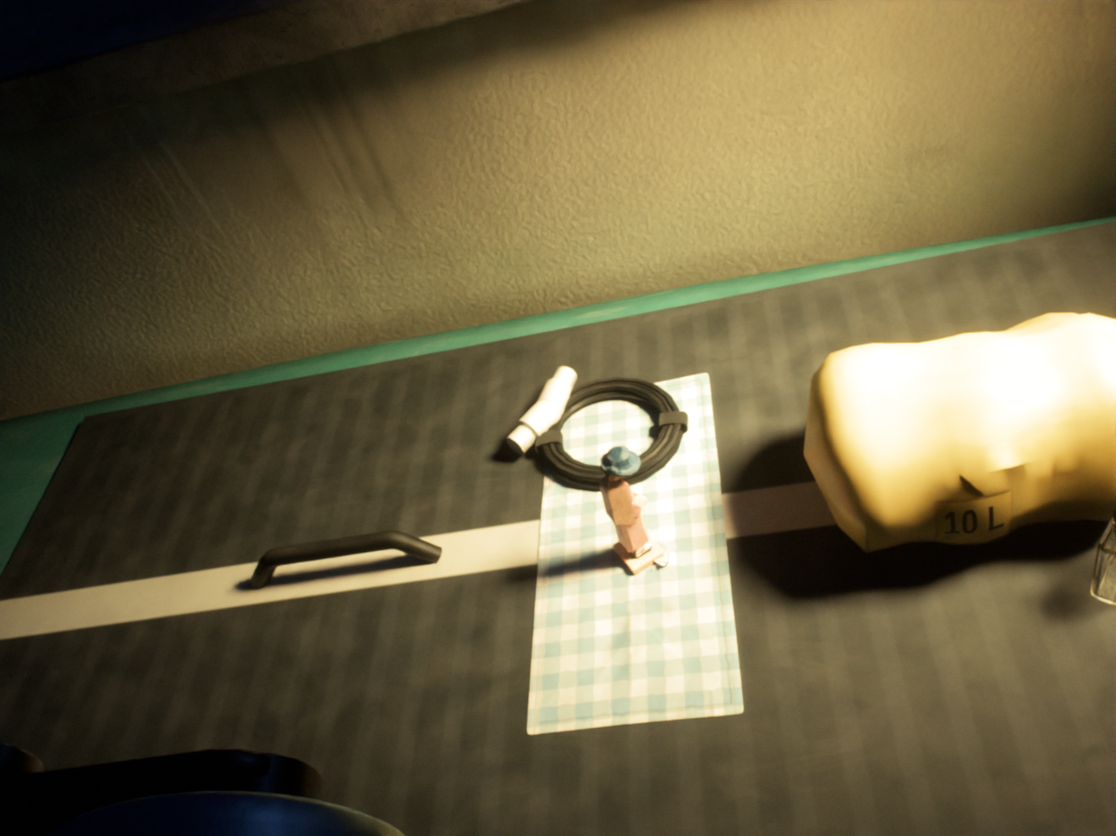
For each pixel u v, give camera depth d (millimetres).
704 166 1132
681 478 940
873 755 717
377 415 1130
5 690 995
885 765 710
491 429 1062
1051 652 734
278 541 1033
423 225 1204
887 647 770
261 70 1031
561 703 812
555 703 813
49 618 1048
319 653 917
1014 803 671
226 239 1233
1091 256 995
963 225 1177
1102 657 722
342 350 1299
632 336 1103
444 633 893
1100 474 726
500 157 1134
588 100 1080
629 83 1065
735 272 1236
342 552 947
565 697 814
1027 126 1085
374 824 265
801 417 953
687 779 742
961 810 677
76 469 1214
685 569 867
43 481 1224
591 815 743
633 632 839
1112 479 725
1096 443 716
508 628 878
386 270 1255
